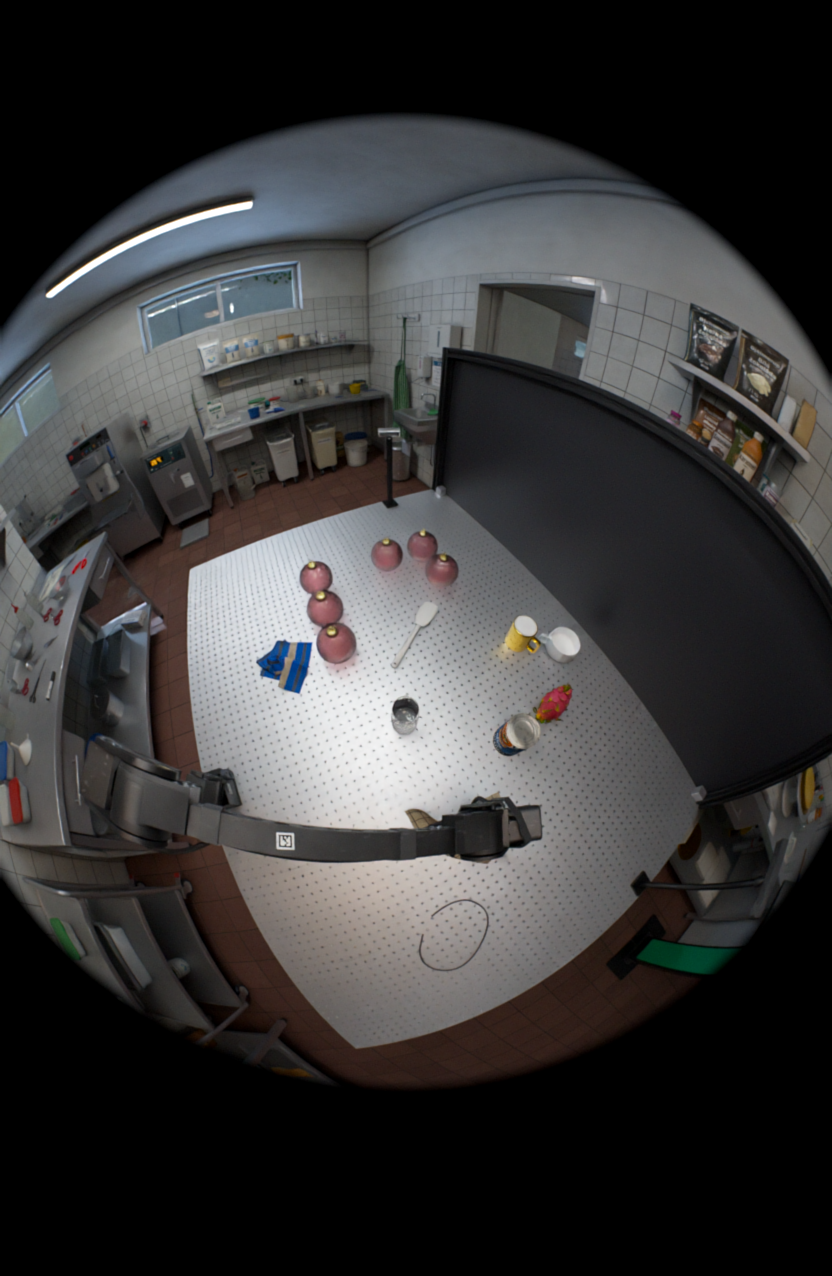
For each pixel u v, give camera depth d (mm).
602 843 463
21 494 1118
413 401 2496
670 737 601
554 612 940
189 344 1637
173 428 2198
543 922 350
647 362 692
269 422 2822
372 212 862
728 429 431
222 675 770
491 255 898
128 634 1487
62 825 258
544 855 473
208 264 1010
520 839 296
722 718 416
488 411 901
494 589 1002
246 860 453
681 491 432
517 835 301
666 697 611
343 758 647
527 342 1627
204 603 944
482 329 1444
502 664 817
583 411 583
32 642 637
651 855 395
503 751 628
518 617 815
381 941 350
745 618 342
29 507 1246
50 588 873
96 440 1291
